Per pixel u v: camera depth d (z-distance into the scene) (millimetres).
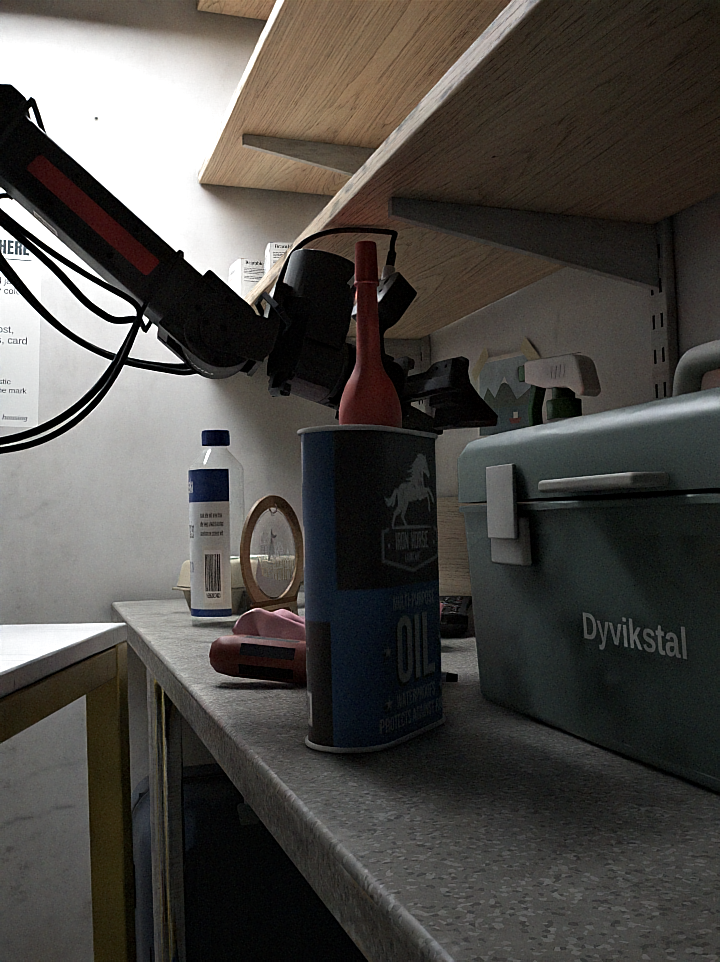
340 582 463
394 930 274
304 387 746
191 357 731
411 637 493
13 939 1336
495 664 559
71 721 1379
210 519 1033
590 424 448
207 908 1136
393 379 780
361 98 1188
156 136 1459
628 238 825
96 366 1414
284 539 1502
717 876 290
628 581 422
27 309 1381
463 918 266
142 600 1422
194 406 1462
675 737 395
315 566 470
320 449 468
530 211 792
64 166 697
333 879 332
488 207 778
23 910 1343
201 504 1036
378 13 983
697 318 805
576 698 471
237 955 1148
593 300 958
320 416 1532
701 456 365
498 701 560
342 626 462
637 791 383
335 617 463
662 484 384
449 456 1303
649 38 502
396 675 477
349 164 1337
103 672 771
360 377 502
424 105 607
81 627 807
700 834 329
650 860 306
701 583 373
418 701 497
